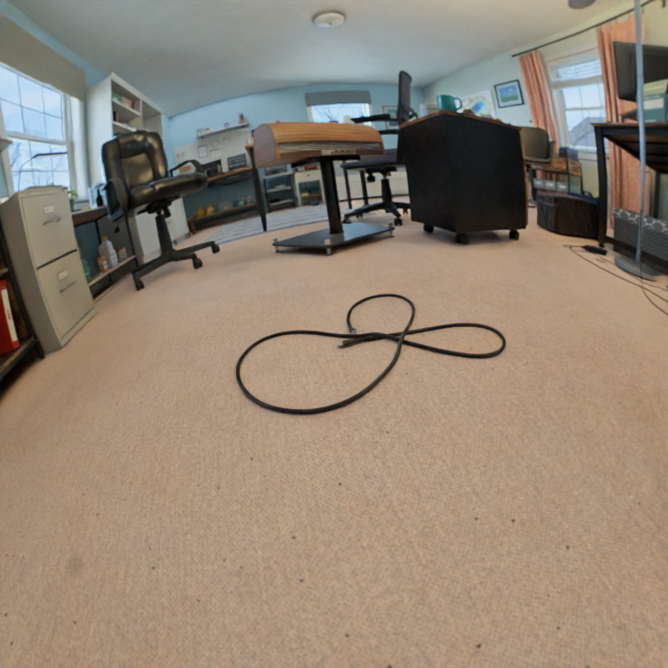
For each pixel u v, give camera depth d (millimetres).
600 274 704
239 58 2203
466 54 2234
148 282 1421
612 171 1451
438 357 468
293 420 389
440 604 144
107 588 135
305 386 453
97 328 899
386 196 1747
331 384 449
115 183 1005
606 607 70
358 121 1317
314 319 657
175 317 816
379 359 490
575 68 1170
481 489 246
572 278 693
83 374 575
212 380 496
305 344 566
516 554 164
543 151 1551
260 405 419
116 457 327
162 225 1409
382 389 422
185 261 1730
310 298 772
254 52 2141
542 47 1333
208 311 809
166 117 3336
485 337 496
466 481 260
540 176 2500
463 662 85
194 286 1096
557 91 1624
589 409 282
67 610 91
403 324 583
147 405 444
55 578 116
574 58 1092
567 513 176
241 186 4471
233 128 3875
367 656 109
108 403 454
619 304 506
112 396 476
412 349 501
